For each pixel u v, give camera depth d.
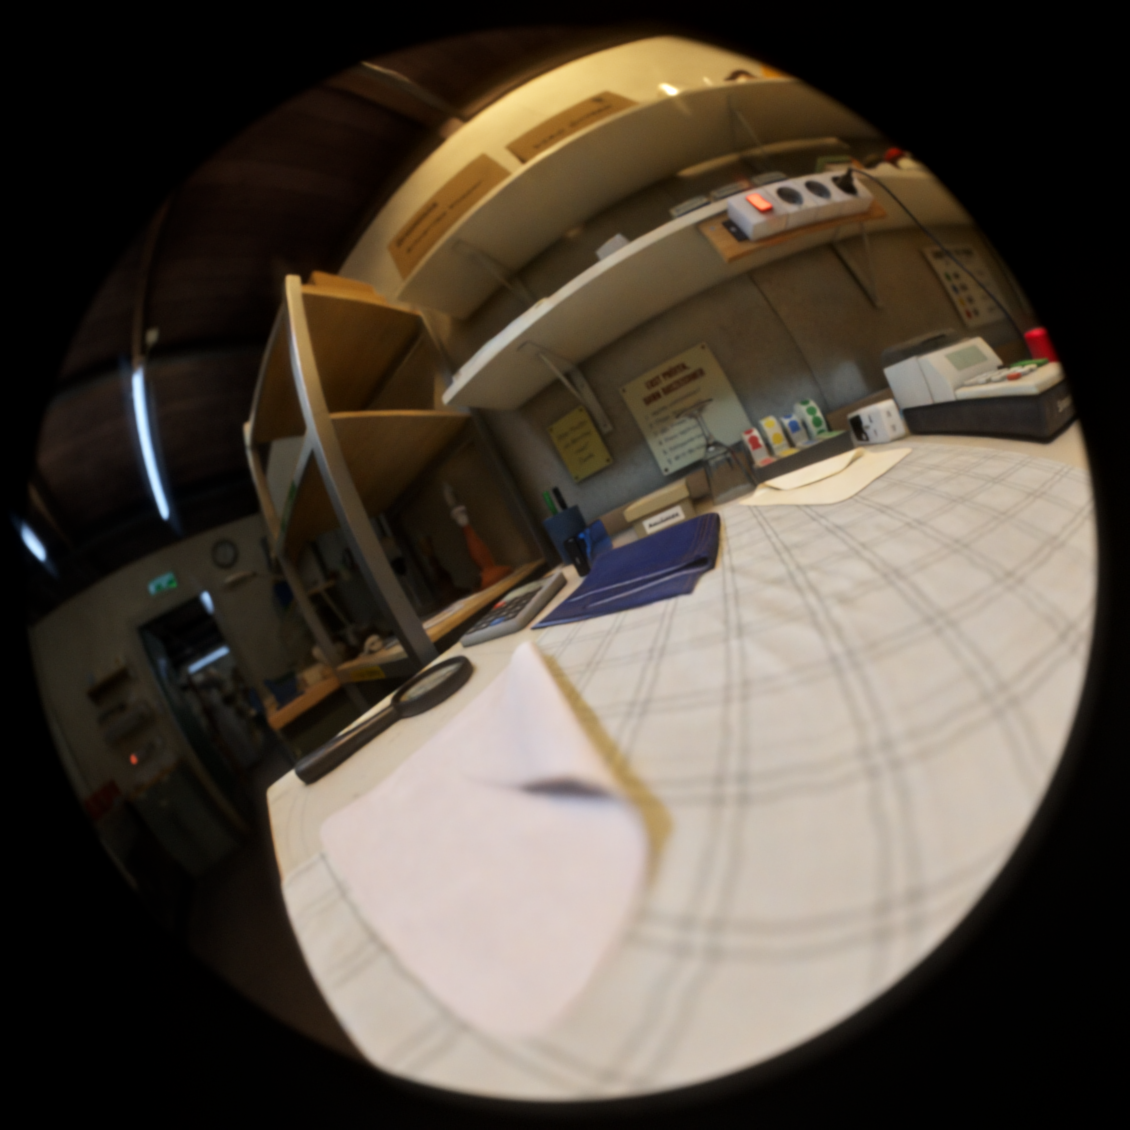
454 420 0.691
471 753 0.128
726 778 0.063
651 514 0.440
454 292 0.548
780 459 0.335
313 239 0.720
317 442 0.383
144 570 1.076
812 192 0.112
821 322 0.353
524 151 0.248
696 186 0.312
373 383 0.851
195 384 0.896
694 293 0.436
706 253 0.309
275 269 0.725
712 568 0.210
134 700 0.666
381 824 0.093
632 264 0.315
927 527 0.084
